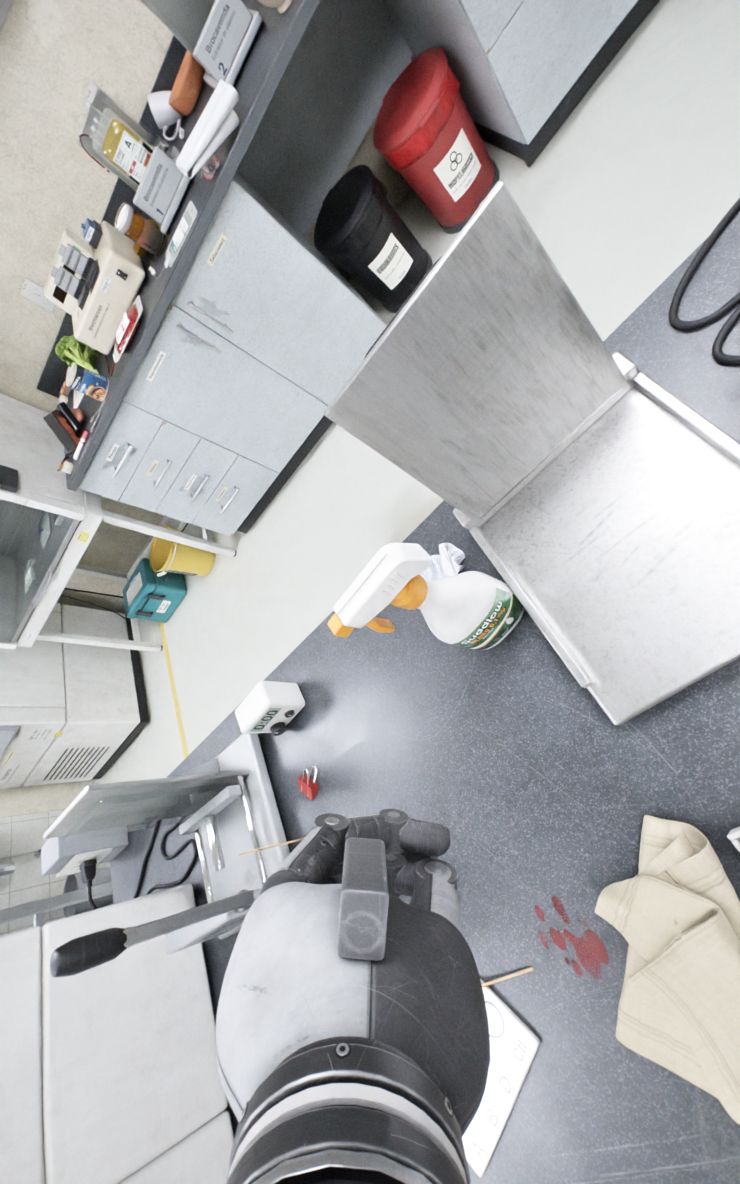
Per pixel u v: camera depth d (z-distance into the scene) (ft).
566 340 1.293
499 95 4.968
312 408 6.847
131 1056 2.129
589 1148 1.321
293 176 6.355
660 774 1.352
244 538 8.592
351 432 1.335
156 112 5.355
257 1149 0.345
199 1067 2.257
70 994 2.125
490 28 4.462
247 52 4.405
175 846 3.006
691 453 1.374
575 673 1.443
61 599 10.744
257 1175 0.330
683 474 1.378
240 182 5.100
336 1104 0.358
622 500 1.479
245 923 0.552
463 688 1.823
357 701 2.177
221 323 5.405
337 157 6.377
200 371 5.854
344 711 2.220
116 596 10.674
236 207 4.757
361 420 1.316
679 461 1.391
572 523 1.574
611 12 4.693
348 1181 0.319
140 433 6.175
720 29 4.457
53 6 4.749
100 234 5.482
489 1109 1.490
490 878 1.627
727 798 1.246
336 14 5.412
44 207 5.838
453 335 1.207
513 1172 1.435
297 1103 0.363
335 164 6.425
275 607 7.607
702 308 1.486
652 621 1.367
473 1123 1.516
